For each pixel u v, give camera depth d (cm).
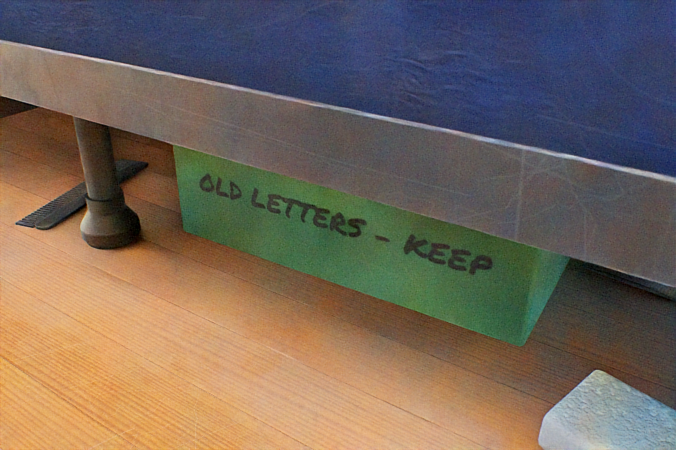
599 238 21.5
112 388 39.9
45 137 81.4
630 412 34.7
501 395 39.5
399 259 46.2
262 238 53.2
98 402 38.7
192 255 54.8
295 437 36.4
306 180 28.1
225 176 52.5
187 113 30.7
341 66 25.8
